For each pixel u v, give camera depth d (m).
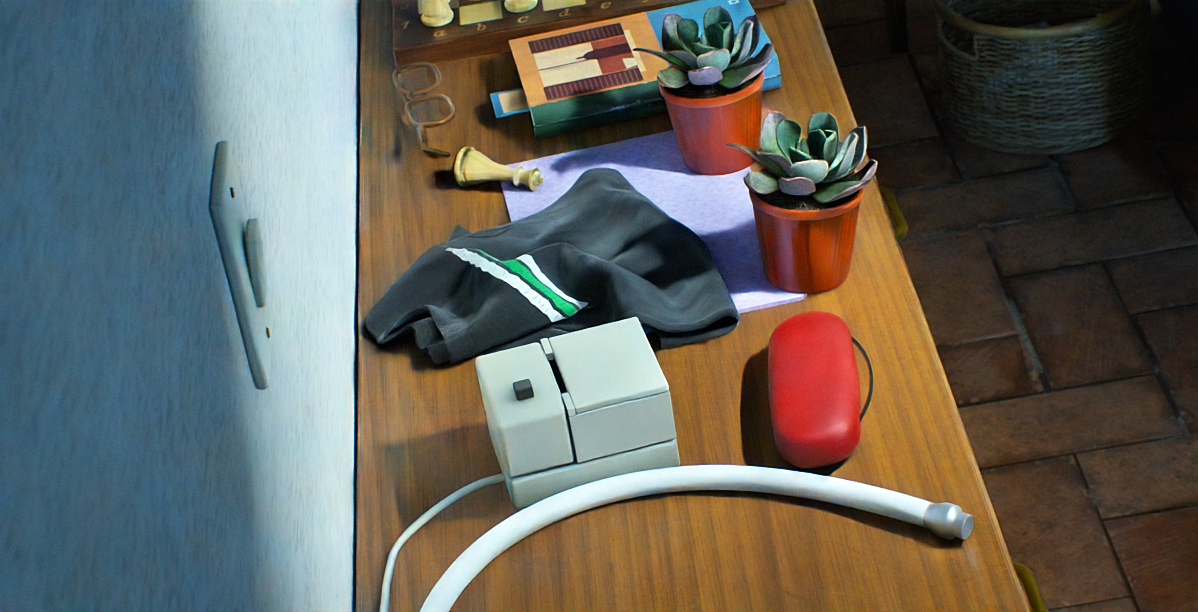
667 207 2.025
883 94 3.848
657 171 2.078
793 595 1.598
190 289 1.242
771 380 1.749
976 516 1.638
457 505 1.732
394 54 2.306
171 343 1.167
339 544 1.648
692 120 2.026
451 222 2.064
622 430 1.695
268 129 1.636
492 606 1.633
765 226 1.867
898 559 1.612
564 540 1.681
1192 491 2.927
